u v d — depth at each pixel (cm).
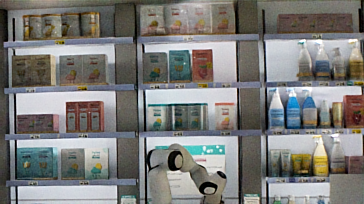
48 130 600.5
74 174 598.3
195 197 603.8
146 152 609.4
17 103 628.1
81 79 594.5
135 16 604.0
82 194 620.3
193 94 601.9
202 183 529.9
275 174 577.1
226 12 573.0
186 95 603.0
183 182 604.5
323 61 560.6
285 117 581.9
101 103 595.9
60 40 594.4
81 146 619.4
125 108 601.8
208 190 531.1
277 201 570.4
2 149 620.7
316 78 563.3
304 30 561.8
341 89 580.1
